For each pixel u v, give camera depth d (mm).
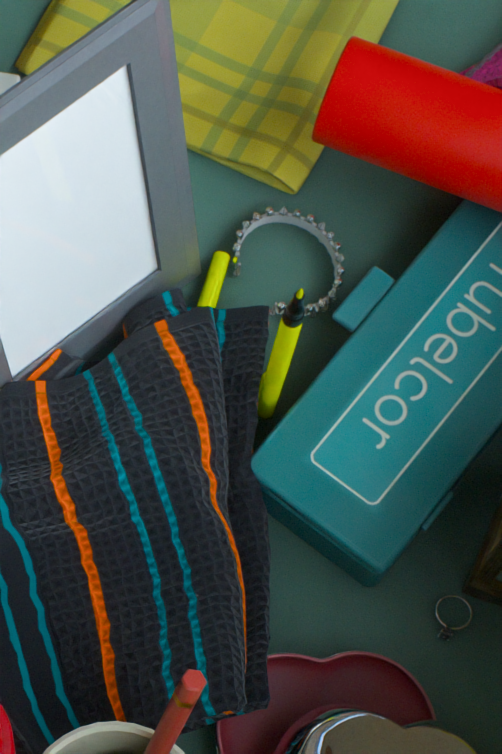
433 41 971
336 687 861
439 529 891
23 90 741
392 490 861
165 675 818
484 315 886
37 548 864
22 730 843
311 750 810
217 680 809
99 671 838
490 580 860
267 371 860
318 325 924
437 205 942
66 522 850
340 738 815
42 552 863
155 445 845
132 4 748
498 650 873
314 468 865
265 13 971
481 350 881
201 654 815
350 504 859
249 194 946
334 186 946
